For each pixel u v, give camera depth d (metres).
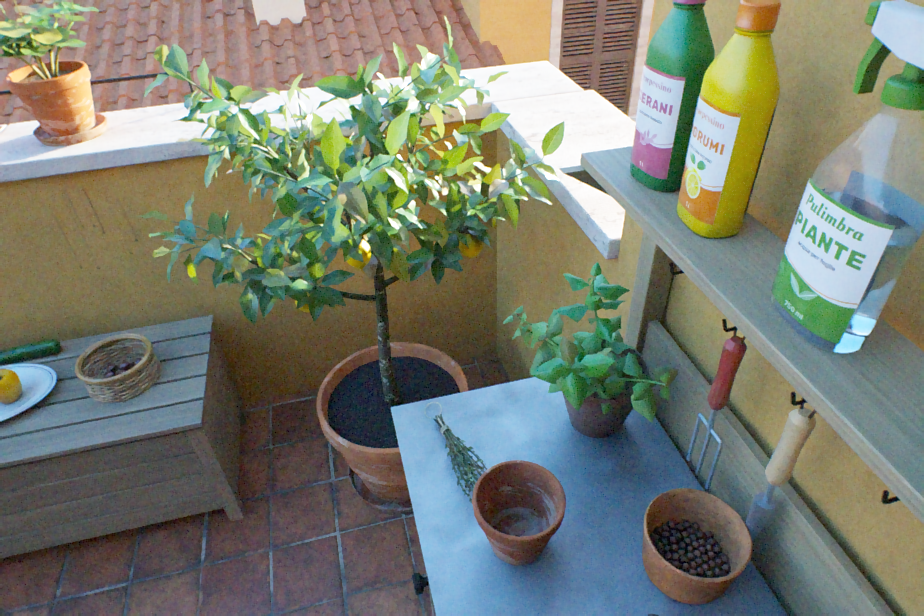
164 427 1.604
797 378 0.526
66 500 1.696
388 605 1.699
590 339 0.964
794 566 0.799
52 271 1.822
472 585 0.855
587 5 7.481
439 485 0.987
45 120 1.635
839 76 0.631
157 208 1.788
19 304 1.859
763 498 0.789
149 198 1.764
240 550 1.845
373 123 1.145
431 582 0.860
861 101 0.611
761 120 0.607
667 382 0.881
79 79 1.617
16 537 1.734
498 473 0.883
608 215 1.271
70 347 1.873
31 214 1.707
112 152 1.639
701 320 0.972
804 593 0.788
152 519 1.831
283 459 2.110
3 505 1.648
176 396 1.693
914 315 0.597
